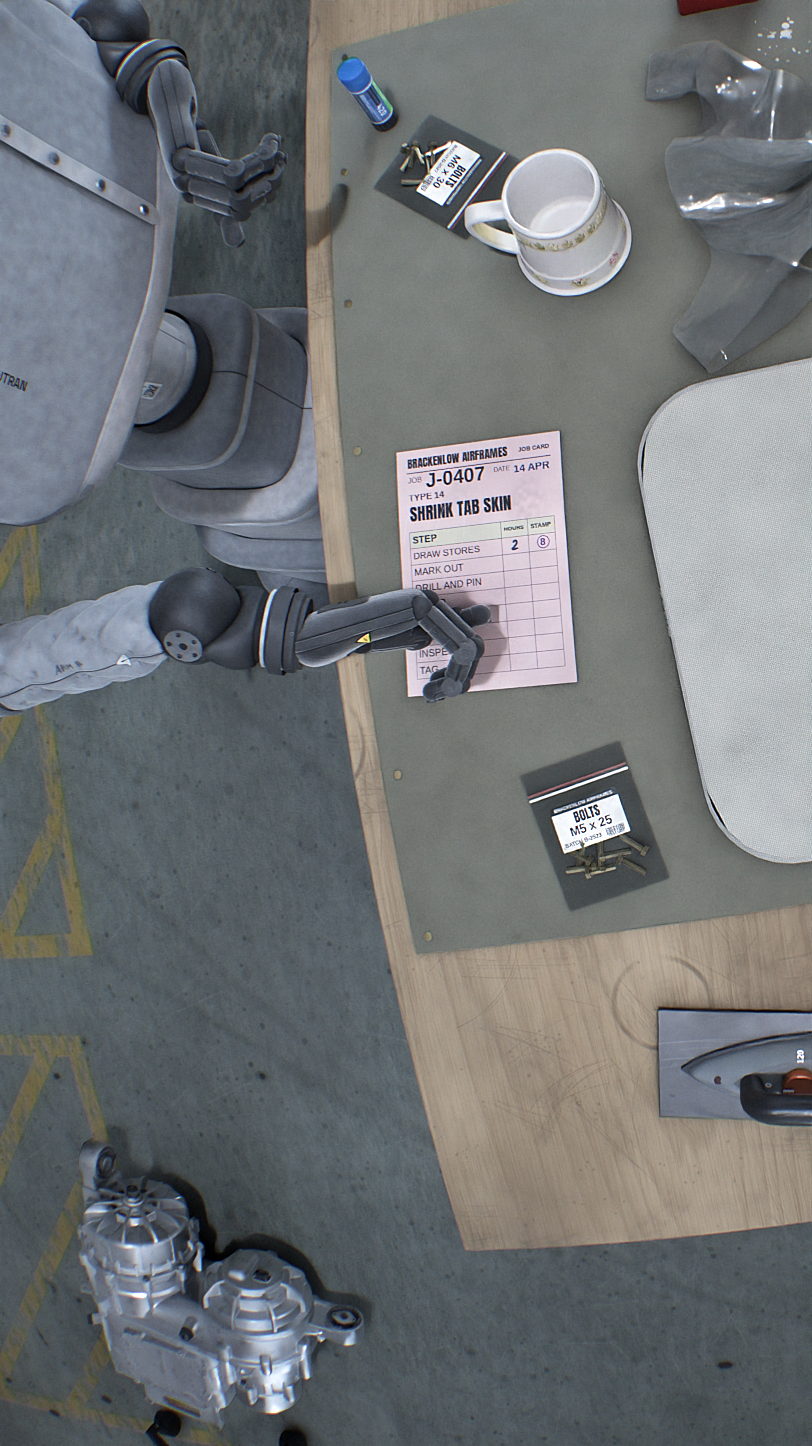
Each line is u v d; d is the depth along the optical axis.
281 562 1.196
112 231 0.591
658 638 0.797
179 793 1.634
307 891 1.630
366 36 0.819
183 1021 1.618
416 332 0.804
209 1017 1.619
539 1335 1.601
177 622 0.611
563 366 0.804
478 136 0.811
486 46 0.815
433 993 0.789
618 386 0.804
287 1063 1.618
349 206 0.808
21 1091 1.606
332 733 1.640
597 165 0.811
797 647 0.785
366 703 0.797
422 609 0.679
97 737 1.636
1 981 1.615
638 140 0.812
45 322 0.548
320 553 1.195
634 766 0.793
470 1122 0.785
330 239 0.811
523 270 0.800
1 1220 1.591
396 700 0.793
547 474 0.797
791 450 0.788
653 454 0.786
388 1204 1.609
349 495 0.799
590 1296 1.606
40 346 0.550
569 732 0.793
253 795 1.635
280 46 1.688
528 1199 0.782
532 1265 1.607
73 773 1.633
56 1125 1.604
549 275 0.776
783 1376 1.602
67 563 1.647
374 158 0.810
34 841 1.627
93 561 1.648
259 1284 1.421
